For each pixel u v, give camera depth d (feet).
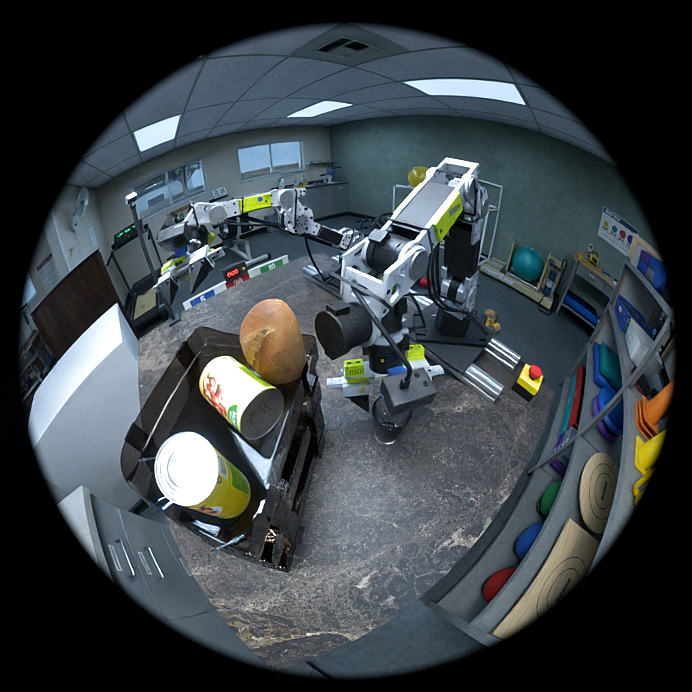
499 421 1.568
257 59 1.698
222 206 1.400
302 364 1.041
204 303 2.943
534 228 7.449
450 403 1.733
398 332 1.172
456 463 1.384
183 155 7.717
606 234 4.245
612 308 2.655
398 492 1.287
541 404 1.613
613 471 1.371
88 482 1.590
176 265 1.284
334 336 0.950
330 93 5.073
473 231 1.215
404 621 1.750
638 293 1.936
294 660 0.366
